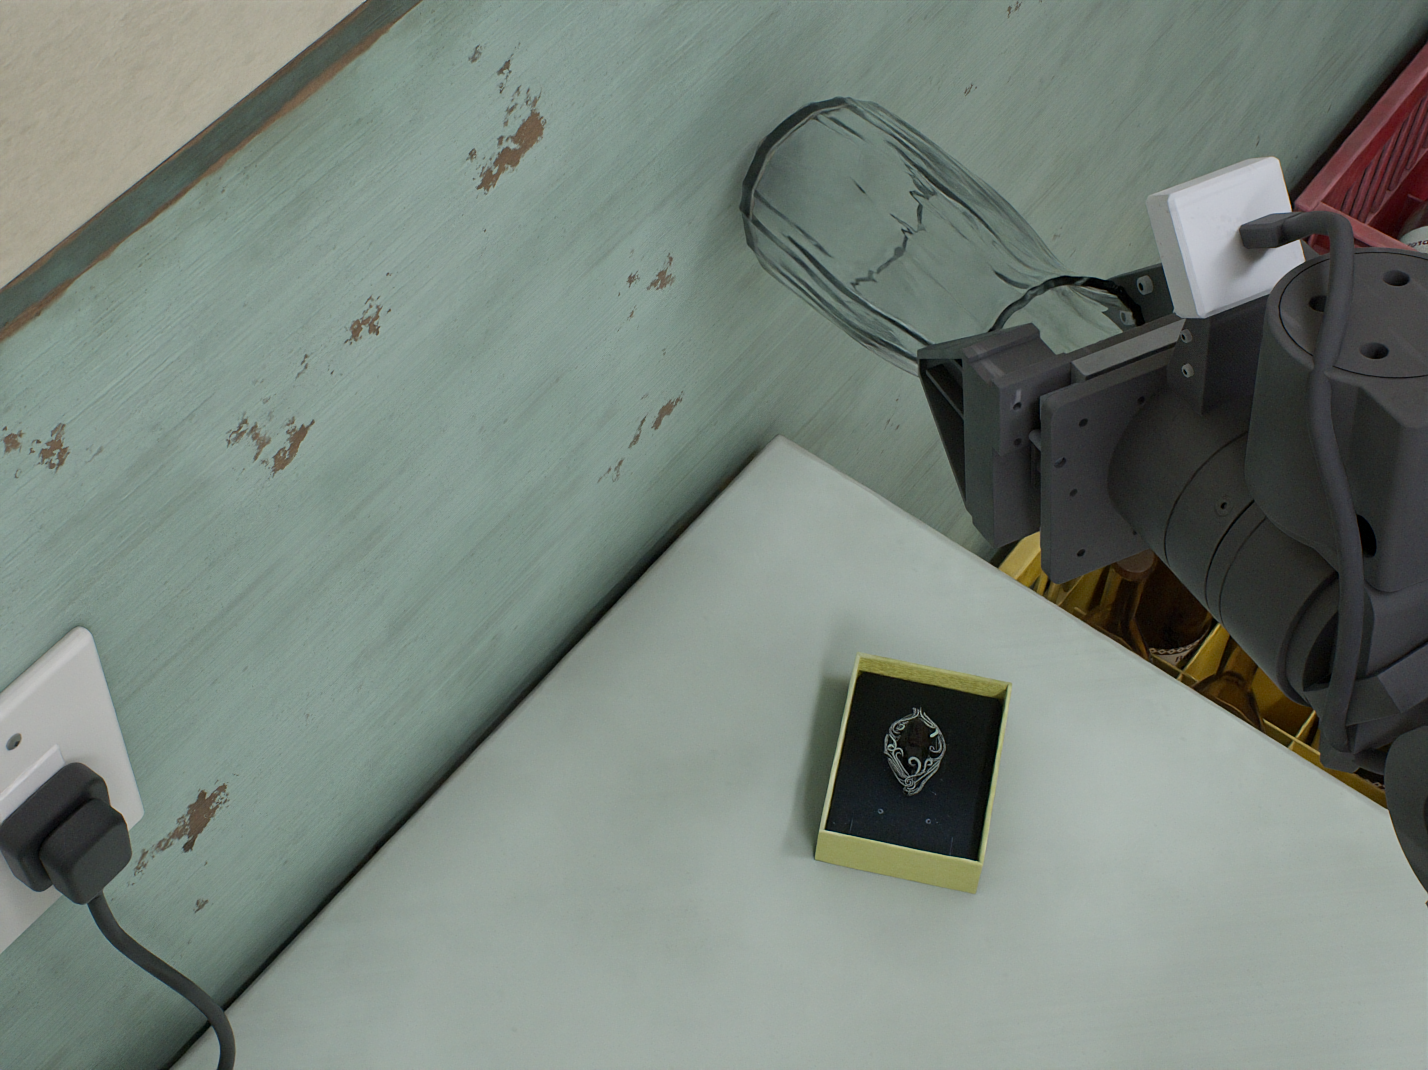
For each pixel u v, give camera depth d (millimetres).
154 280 715
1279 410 656
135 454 754
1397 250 672
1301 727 1816
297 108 729
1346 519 642
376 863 1043
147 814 883
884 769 1061
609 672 1102
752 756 1080
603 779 1071
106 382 722
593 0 840
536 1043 1000
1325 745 703
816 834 1059
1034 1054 1006
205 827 926
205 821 923
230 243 737
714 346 1090
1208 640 1856
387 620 961
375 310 828
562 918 1032
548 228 900
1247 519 711
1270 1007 1023
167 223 706
